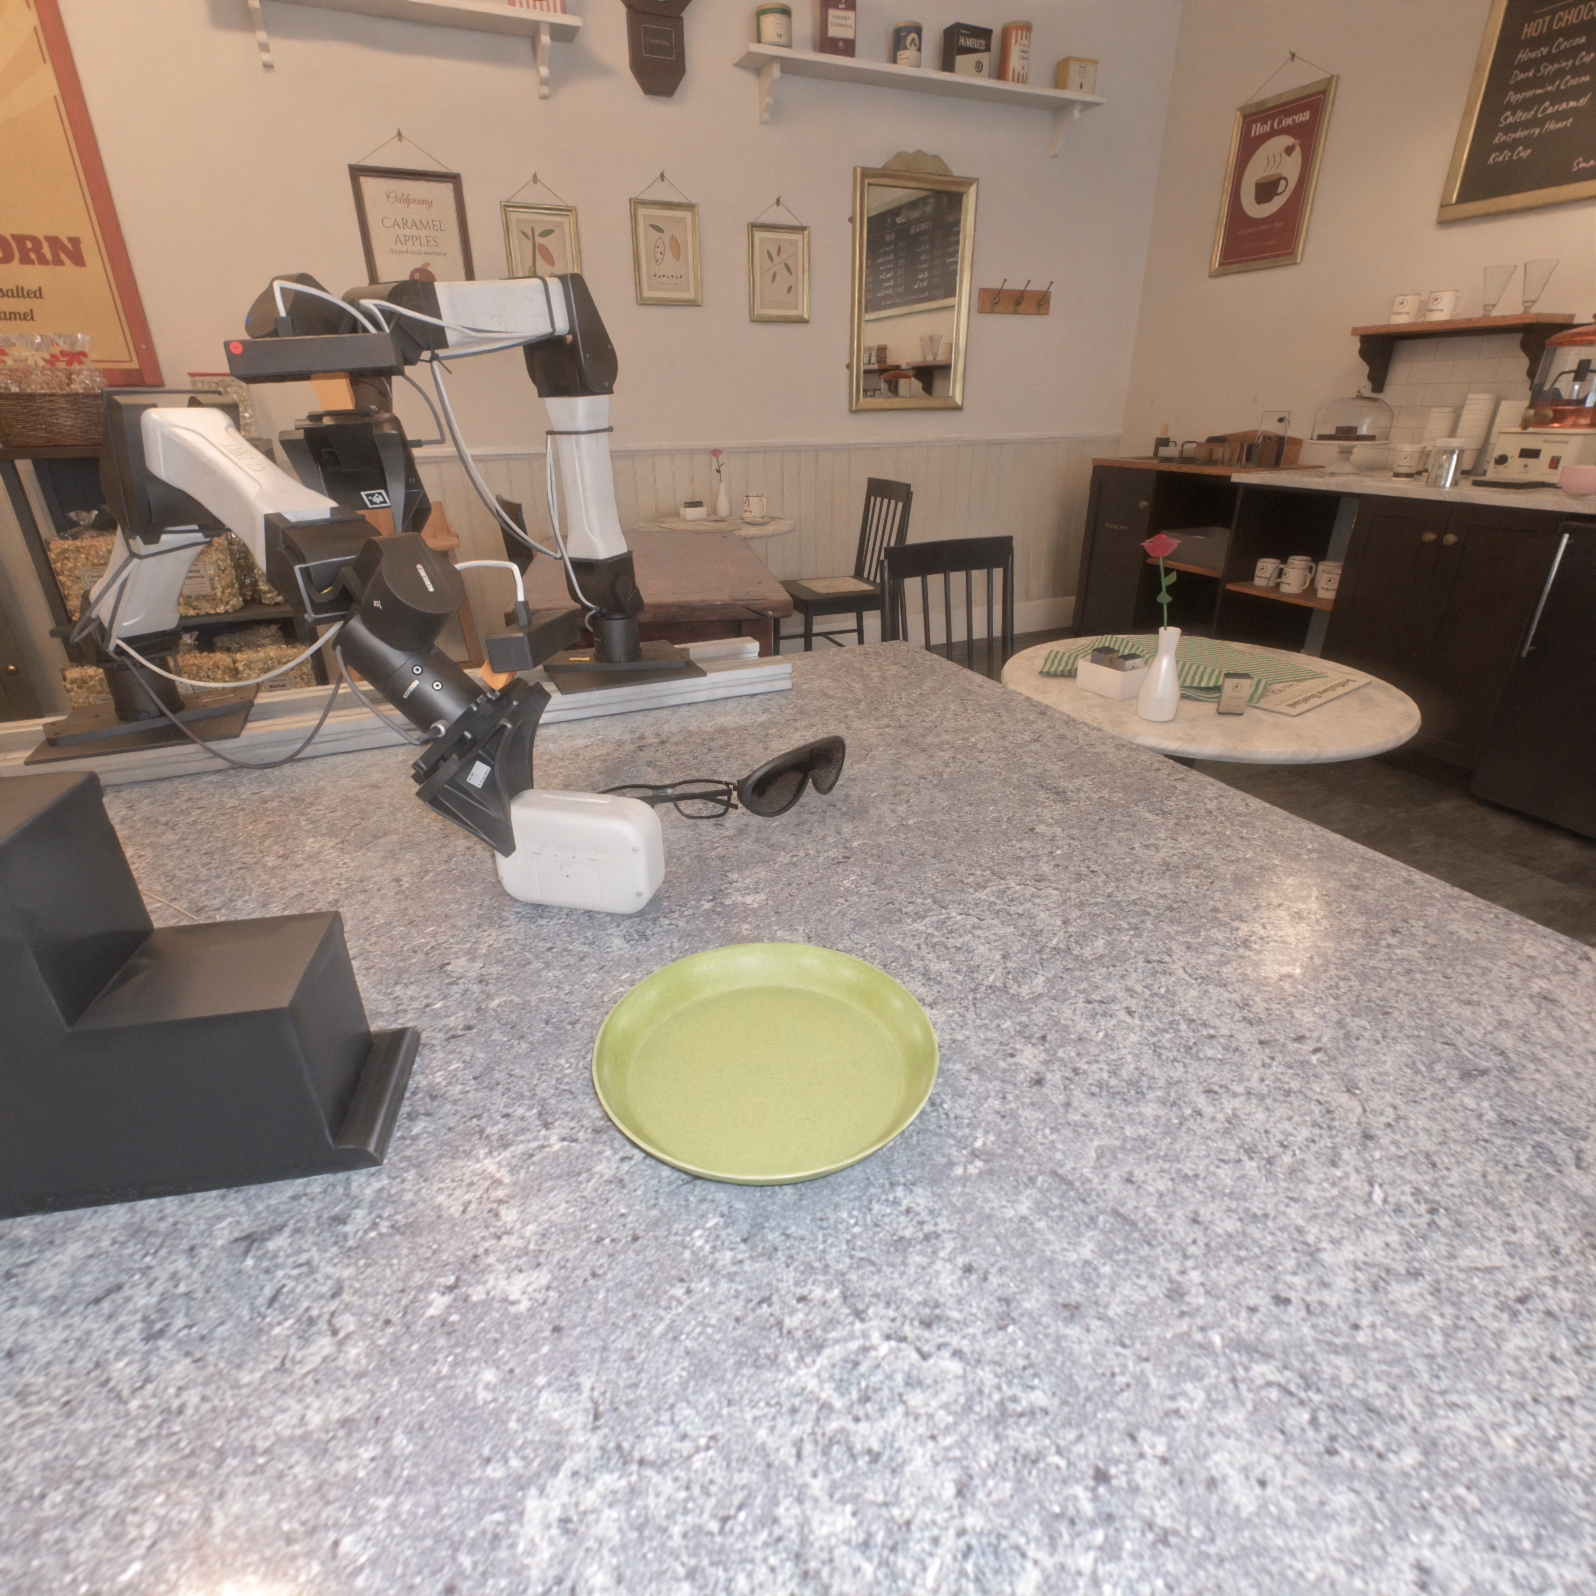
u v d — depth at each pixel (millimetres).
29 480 2886
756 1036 560
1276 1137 486
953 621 4573
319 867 780
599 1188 459
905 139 3582
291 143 2829
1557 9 2677
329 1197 455
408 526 793
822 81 3379
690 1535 318
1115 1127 494
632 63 3077
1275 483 3141
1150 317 4271
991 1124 497
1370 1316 392
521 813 681
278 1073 434
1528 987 607
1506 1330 385
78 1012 412
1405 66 3090
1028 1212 443
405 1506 327
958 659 4309
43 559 2715
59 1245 431
